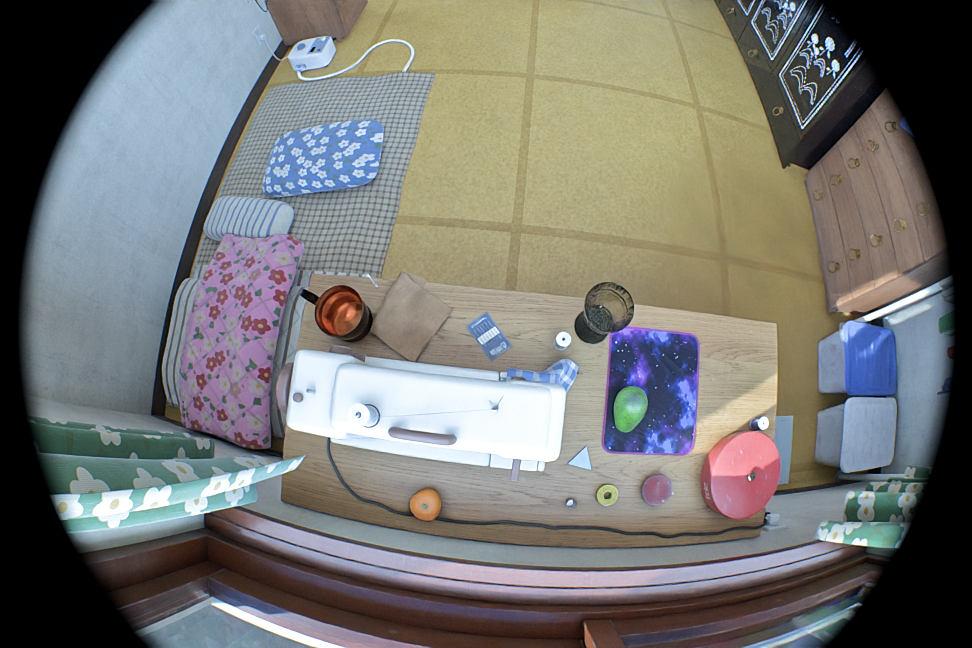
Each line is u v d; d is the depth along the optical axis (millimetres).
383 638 436
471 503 782
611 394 819
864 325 1292
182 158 1454
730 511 701
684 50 1956
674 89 1867
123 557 309
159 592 332
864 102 1030
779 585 480
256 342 1296
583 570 541
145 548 367
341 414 544
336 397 551
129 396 1291
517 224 1688
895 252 1017
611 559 681
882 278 1114
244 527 558
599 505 773
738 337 840
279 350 1453
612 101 1838
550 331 854
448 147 1784
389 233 1687
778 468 714
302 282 1604
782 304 1588
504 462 728
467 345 851
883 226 1083
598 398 821
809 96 1322
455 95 1859
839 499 992
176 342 1470
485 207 1709
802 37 1212
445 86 1876
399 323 852
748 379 818
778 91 1598
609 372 829
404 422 541
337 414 544
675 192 1715
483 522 767
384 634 448
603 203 1704
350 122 1703
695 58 1940
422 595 522
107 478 248
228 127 1742
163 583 361
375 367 565
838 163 1356
